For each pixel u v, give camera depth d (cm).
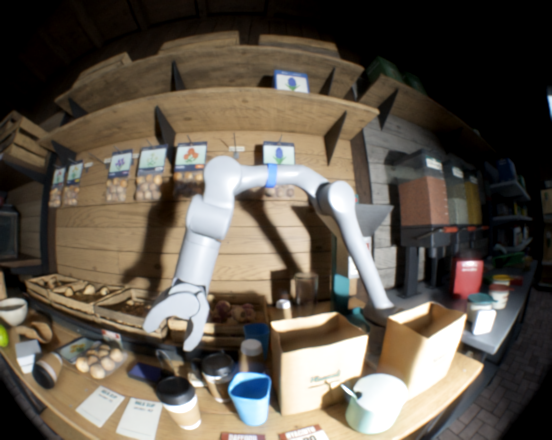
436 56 89.7
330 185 33.4
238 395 22.9
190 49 51.8
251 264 78.7
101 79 47.0
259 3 80.8
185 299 24.8
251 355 31.5
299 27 94.9
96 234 68.0
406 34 85.2
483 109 127.3
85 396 11.8
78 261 64.7
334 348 24.0
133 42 74.7
